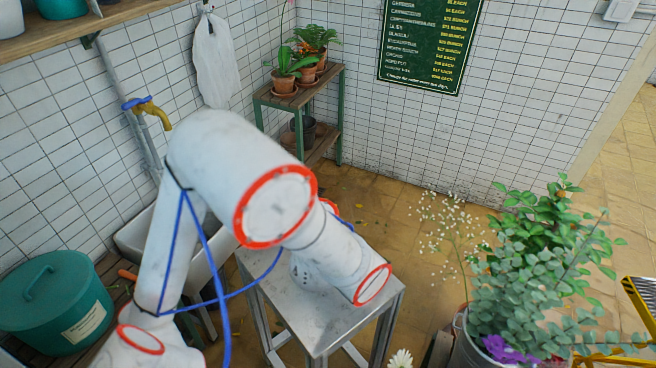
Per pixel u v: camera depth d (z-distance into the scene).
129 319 0.626
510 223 1.010
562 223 0.990
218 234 1.343
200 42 1.384
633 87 1.535
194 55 1.389
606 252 0.952
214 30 1.454
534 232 0.981
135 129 1.261
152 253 0.563
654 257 1.948
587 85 1.599
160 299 0.569
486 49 1.695
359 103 2.197
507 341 0.801
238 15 1.605
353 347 1.441
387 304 0.923
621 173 2.483
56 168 1.089
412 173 2.339
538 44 1.588
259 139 0.424
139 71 1.244
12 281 1.007
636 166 2.541
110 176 1.266
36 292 0.980
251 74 1.823
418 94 1.987
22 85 0.945
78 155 1.139
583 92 1.622
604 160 2.592
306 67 1.783
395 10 1.761
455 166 2.160
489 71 1.748
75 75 1.057
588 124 1.693
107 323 1.119
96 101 1.138
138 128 1.271
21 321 0.919
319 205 0.534
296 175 0.403
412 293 1.780
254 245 0.419
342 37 1.985
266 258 0.999
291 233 0.457
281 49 1.637
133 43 1.192
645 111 3.115
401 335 1.620
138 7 0.941
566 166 1.859
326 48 2.071
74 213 1.186
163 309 0.612
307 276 0.899
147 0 0.989
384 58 1.936
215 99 1.561
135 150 1.328
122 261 1.316
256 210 0.389
